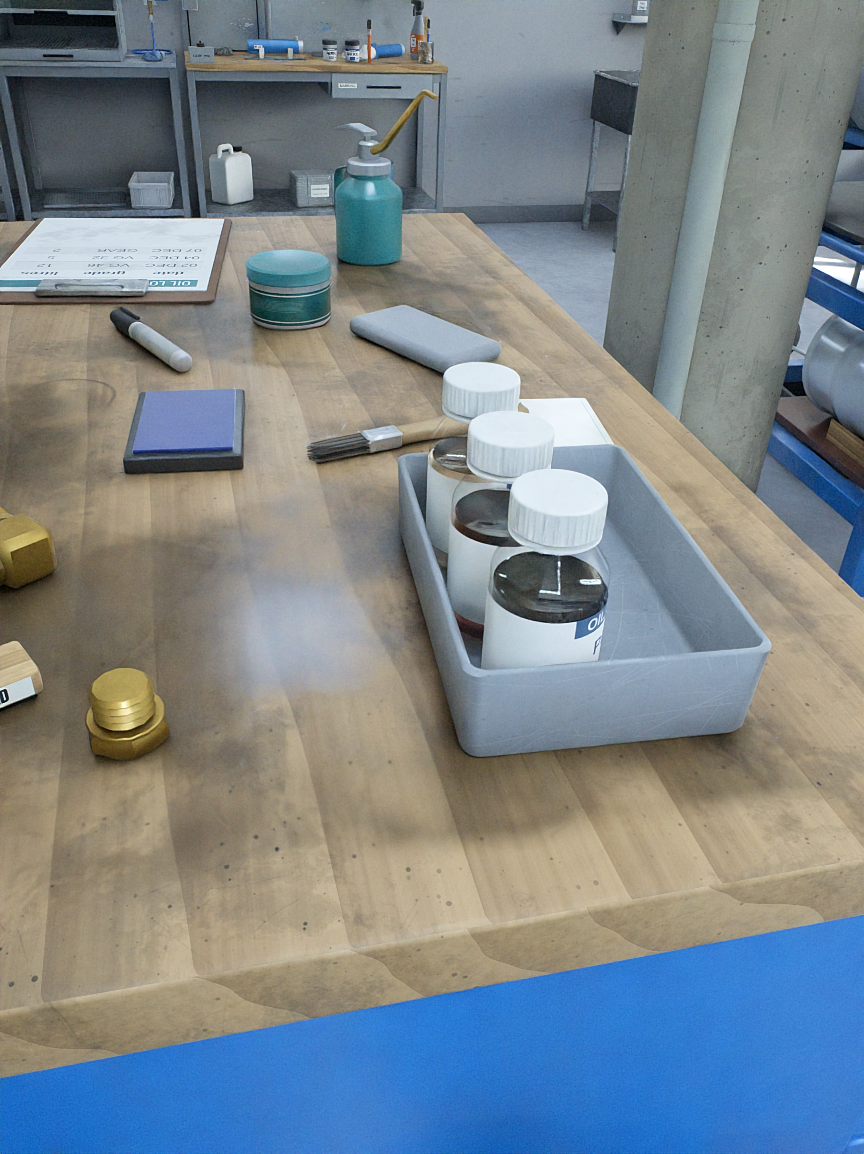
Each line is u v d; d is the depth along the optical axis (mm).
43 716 426
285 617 494
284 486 612
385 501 600
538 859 369
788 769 414
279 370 774
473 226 1189
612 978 390
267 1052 364
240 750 413
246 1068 367
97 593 506
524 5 5186
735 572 544
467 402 472
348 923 342
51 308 882
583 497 379
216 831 375
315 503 595
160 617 491
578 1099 440
